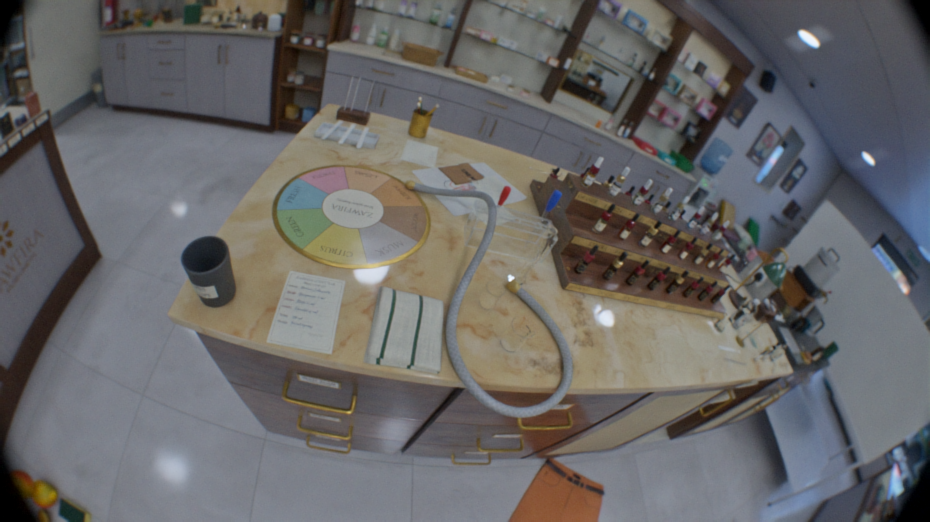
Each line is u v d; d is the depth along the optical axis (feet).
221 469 2.628
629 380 1.958
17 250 1.512
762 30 5.440
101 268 3.397
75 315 2.658
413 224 2.387
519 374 1.757
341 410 1.787
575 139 8.374
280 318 1.501
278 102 7.462
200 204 5.307
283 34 6.203
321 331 1.544
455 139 3.756
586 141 8.409
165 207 4.874
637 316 2.492
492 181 3.270
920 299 4.585
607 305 2.462
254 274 1.617
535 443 3.037
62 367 2.079
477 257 2.077
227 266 1.303
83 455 1.611
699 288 3.027
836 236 4.369
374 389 1.803
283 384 1.823
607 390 1.887
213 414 3.055
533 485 3.811
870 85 2.777
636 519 3.625
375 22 7.186
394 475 3.447
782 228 12.818
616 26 7.235
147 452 2.239
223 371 1.762
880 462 3.770
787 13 3.630
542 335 2.024
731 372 2.368
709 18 6.609
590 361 1.984
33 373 1.645
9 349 1.233
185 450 2.549
